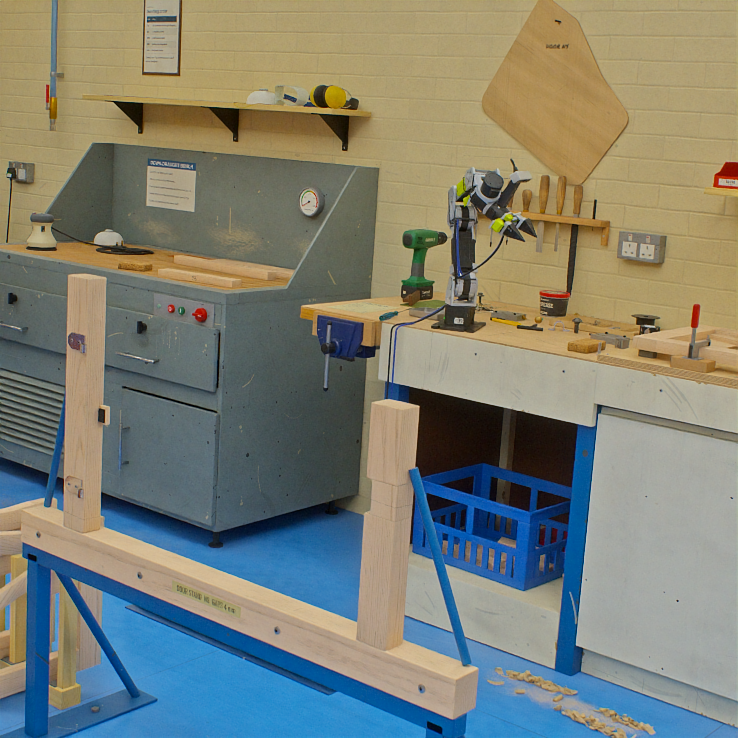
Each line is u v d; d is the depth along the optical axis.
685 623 3.386
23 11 6.014
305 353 4.625
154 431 4.543
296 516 4.927
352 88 4.815
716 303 3.988
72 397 2.828
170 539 4.571
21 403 5.076
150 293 4.512
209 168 5.313
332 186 4.901
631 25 4.073
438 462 4.197
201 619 2.641
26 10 5.999
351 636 2.384
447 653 3.737
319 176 4.938
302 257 5.036
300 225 5.026
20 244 5.335
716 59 3.907
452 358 3.749
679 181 4.024
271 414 4.540
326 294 4.659
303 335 4.600
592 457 3.514
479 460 4.382
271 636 2.509
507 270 4.462
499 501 4.498
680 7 3.963
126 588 2.786
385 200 4.770
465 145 4.519
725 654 3.323
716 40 3.901
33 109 6.042
